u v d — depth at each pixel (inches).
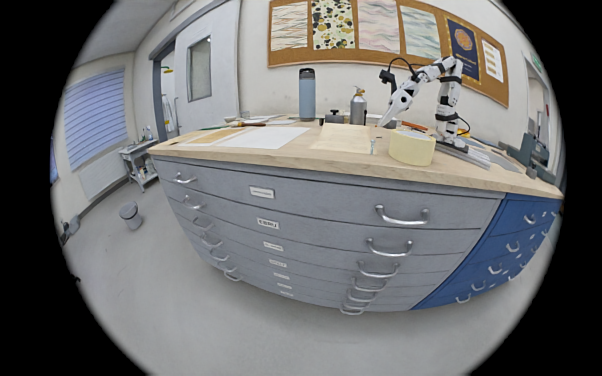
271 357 15.59
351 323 23.02
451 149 12.63
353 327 22.04
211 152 13.73
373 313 24.39
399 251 13.39
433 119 35.04
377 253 12.09
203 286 28.80
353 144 14.42
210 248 25.60
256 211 15.97
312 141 15.36
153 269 27.43
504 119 22.81
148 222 45.27
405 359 11.12
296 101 44.41
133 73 58.34
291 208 14.39
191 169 16.64
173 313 18.27
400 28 26.19
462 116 30.90
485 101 24.90
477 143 21.82
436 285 14.80
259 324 22.73
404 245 12.91
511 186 6.28
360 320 23.37
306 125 24.53
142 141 71.55
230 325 21.05
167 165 18.54
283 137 17.03
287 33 34.97
